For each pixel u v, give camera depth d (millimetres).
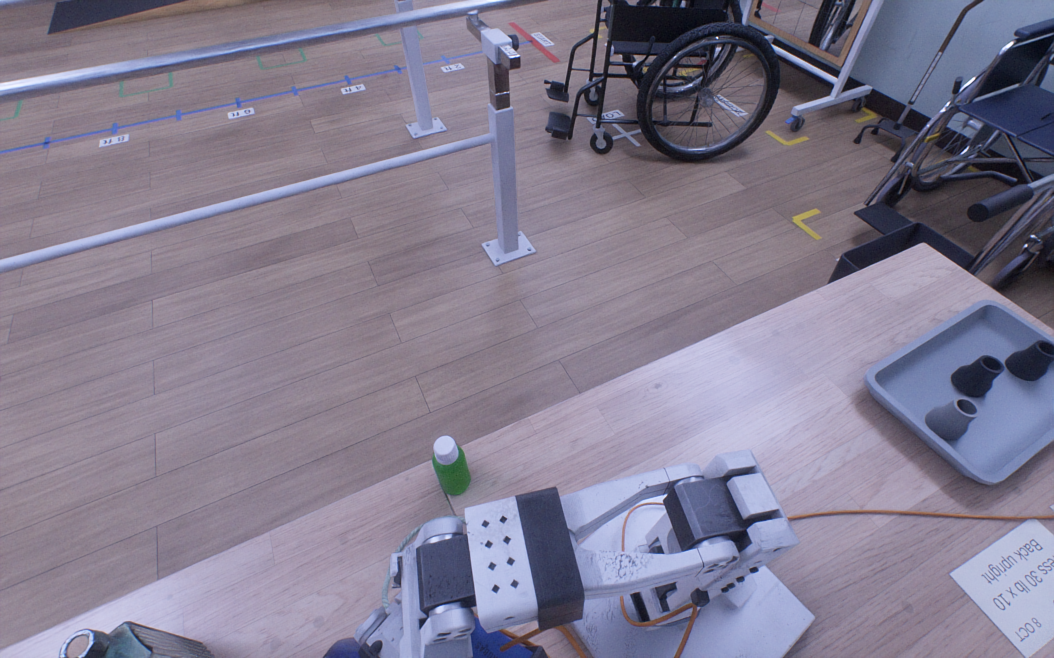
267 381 1652
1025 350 620
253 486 1428
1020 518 520
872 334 678
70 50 3267
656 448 574
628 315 1829
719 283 1930
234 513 1380
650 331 1782
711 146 2401
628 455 569
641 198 2267
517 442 579
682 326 1796
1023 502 534
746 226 2143
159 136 2604
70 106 2804
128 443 1513
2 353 1726
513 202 1854
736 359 652
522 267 1987
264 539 512
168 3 3614
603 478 552
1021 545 505
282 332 1782
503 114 1584
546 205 2236
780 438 581
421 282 1936
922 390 617
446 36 3397
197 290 1912
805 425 592
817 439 581
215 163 2448
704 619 451
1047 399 609
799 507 531
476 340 1758
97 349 1736
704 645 439
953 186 2320
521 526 251
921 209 2213
